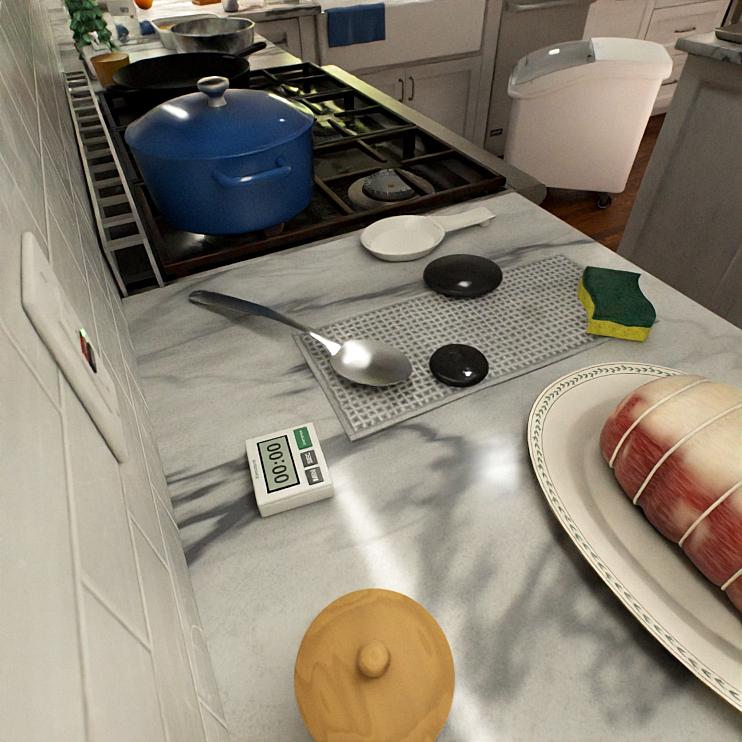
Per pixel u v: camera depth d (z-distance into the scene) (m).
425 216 0.801
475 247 0.731
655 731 0.316
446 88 2.714
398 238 0.744
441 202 0.821
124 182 0.749
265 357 0.572
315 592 0.383
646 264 2.030
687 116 1.696
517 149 2.581
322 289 0.665
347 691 0.277
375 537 0.413
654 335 0.585
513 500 0.435
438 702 0.276
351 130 1.157
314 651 0.294
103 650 0.164
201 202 0.683
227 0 2.064
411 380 0.537
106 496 0.236
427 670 0.285
